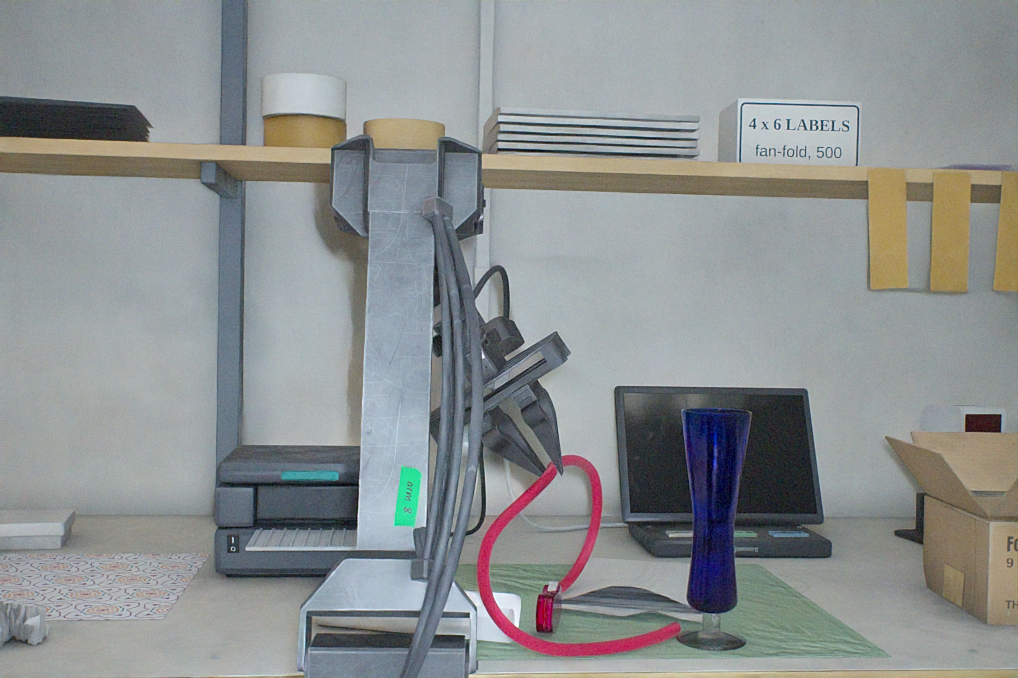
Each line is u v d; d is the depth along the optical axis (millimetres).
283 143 1460
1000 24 1755
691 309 1720
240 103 1597
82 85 1625
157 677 929
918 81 1745
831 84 1732
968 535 1188
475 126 1681
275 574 1274
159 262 1642
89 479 1641
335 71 1659
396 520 692
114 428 1642
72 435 1637
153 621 1089
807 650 1034
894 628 1118
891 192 1463
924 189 1541
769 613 1160
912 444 1211
